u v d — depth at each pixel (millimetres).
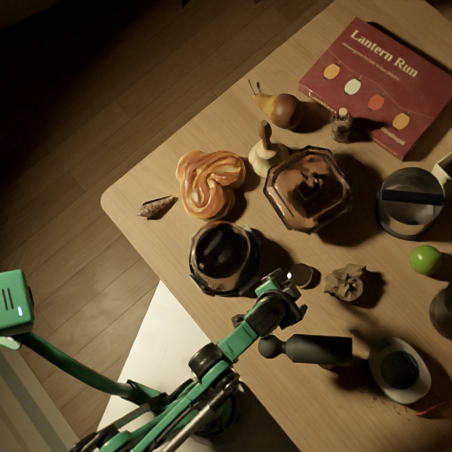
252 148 1286
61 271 2028
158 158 1314
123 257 2015
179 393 1116
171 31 2241
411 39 1320
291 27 2183
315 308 1181
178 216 1270
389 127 1233
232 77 2155
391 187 1223
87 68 2240
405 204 1213
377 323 1159
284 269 1211
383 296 1172
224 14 2233
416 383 1085
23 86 2252
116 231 2044
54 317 1985
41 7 1953
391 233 1186
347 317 1169
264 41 2180
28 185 2134
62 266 2032
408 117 1234
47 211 2096
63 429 1874
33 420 1894
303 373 1150
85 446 945
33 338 1093
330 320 1171
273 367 1160
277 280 1036
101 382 1094
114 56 2240
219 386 876
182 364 1350
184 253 1246
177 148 1315
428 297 1161
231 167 1244
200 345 1357
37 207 2105
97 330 1955
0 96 2252
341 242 1212
